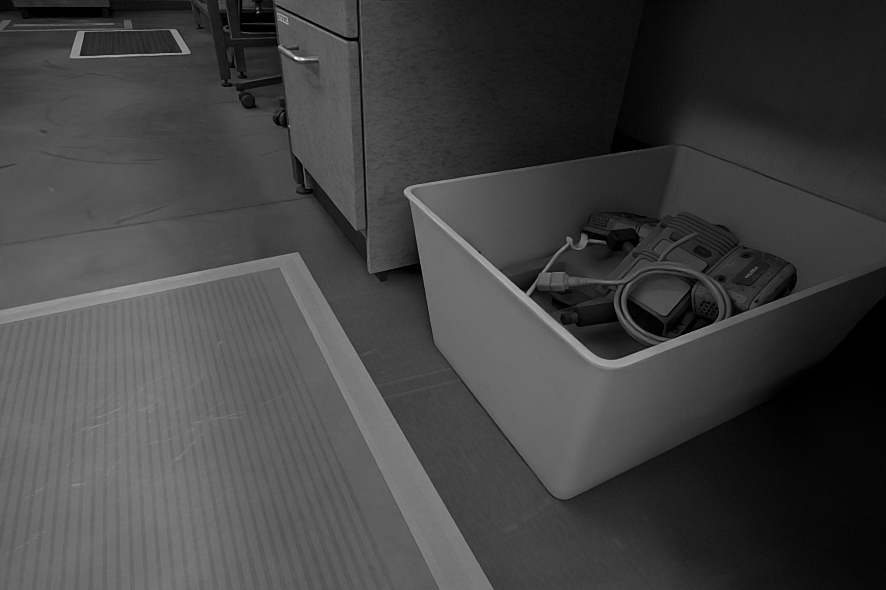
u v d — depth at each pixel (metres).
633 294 0.665
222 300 0.914
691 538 0.583
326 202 1.216
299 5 0.895
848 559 0.570
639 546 0.572
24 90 2.006
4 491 0.590
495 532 0.578
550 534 0.579
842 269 0.740
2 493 0.588
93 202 1.222
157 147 1.548
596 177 0.870
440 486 0.624
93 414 0.689
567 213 0.872
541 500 0.614
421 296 0.957
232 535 0.559
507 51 0.854
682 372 0.518
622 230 0.763
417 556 0.549
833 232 0.744
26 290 0.919
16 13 3.671
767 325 0.547
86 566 0.525
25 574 0.516
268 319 0.875
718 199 0.888
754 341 0.561
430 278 0.743
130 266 0.999
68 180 1.321
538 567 0.548
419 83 0.811
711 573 0.550
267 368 0.776
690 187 0.931
